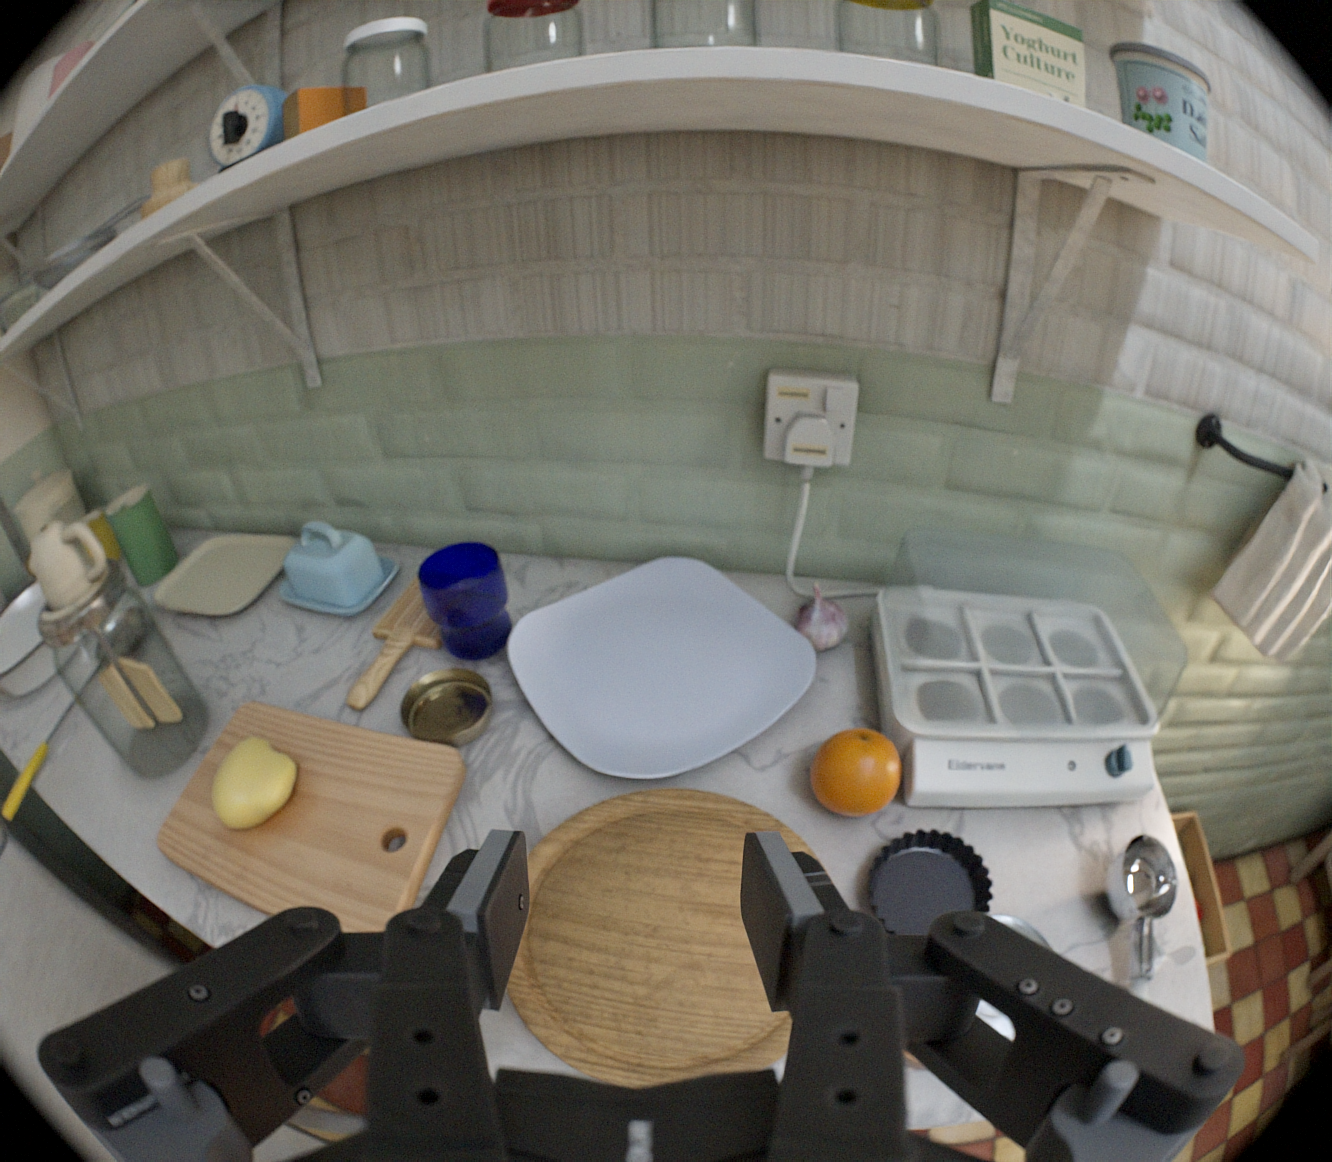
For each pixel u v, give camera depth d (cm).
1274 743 69.1
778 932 8.3
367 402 64.6
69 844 79.9
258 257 54.2
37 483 68.7
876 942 6.9
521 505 69.8
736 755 48.1
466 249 51.9
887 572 65.9
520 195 48.1
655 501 66.2
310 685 54.8
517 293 54.5
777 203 44.9
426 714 51.8
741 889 11.7
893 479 59.0
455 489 70.4
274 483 75.1
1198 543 53.0
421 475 69.7
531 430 63.8
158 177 29.3
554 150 44.6
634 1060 26.7
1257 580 43.6
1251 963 66.0
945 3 28.6
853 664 56.1
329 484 73.6
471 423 64.3
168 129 41.3
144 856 35.2
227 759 38.3
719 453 61.3
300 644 60.1
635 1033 28.1
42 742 40.9
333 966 6.2
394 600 66.4
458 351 59.0
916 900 35.7
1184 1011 21.4
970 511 59.1
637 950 32.8
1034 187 37.2
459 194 48.2
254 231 51.7
